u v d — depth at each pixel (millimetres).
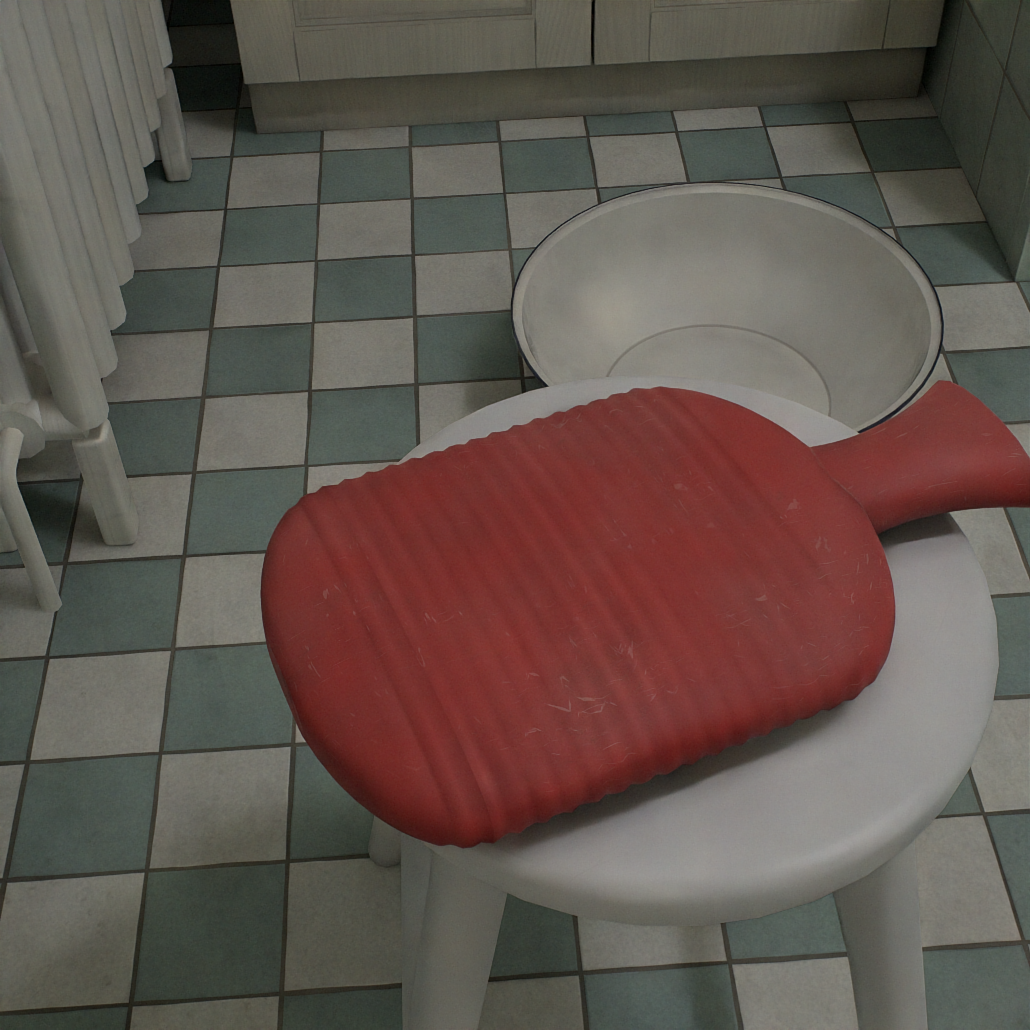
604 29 1624
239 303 1516
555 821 579
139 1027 996
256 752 1144
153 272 1554
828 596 594
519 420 733
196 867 1077
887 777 588
